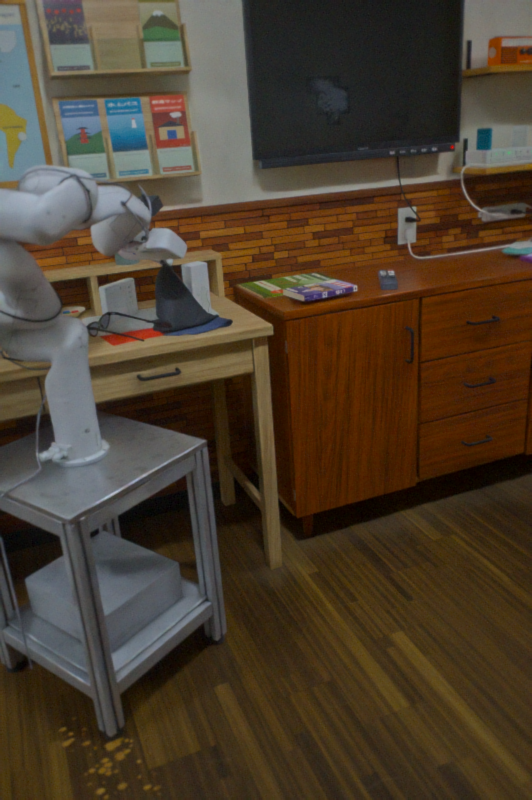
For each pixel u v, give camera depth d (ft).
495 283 6.743
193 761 4.649
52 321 4.377
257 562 6.733
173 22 6.074
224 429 7.470
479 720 4.808
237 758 4.648
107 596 5.061
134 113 6.236
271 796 4.367
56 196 3.857
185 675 5.392
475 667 5.271
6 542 7.136
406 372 6.690
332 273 7.374
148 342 5.488
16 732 4.977
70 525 4.181
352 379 6.481
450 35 6.978
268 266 7.267
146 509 7.625
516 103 7.795
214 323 5.806
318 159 6.857
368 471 6.903
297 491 6.654
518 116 7.859
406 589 6.197
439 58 7.012
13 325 4.343
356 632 5.718
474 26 7.307
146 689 5.282
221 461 7.582
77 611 4.477
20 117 5.966
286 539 7.074
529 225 8.373
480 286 6.688
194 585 5.655
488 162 7.323
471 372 6.995
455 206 7.900
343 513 7.472
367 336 6.392
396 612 5.917
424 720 4.839
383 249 7.725
